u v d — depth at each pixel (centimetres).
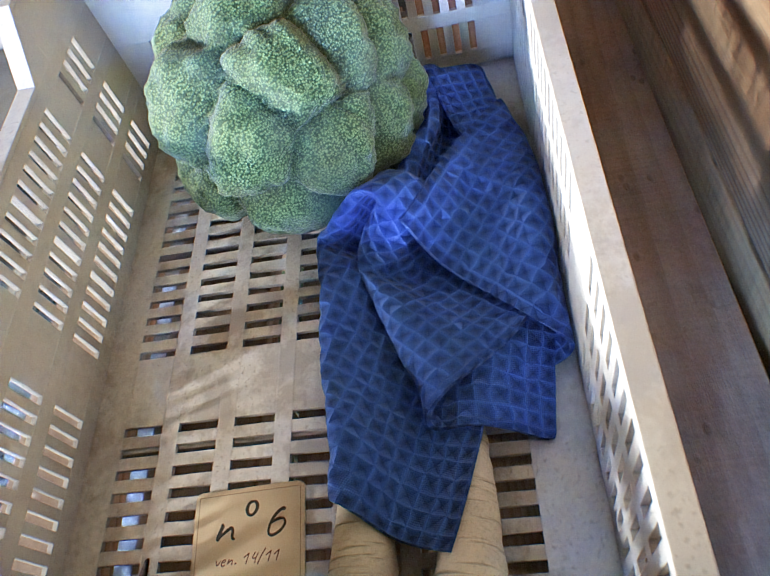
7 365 32.6
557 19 31.3
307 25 34.7
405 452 32.4
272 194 37.1
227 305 41.6
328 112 35.5
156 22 45.5
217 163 34.8
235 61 33.2
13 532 31.4
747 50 32.0
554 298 34.3
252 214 37.5
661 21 44.1
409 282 38.3
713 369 34.4
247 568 32.3
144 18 45.2
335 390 33.5
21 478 32.4
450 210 37.6
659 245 39.1
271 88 33.5
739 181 35.4
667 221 39.9
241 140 33.9
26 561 32.0
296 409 36.6
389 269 38.4
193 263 44.1
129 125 47.5
